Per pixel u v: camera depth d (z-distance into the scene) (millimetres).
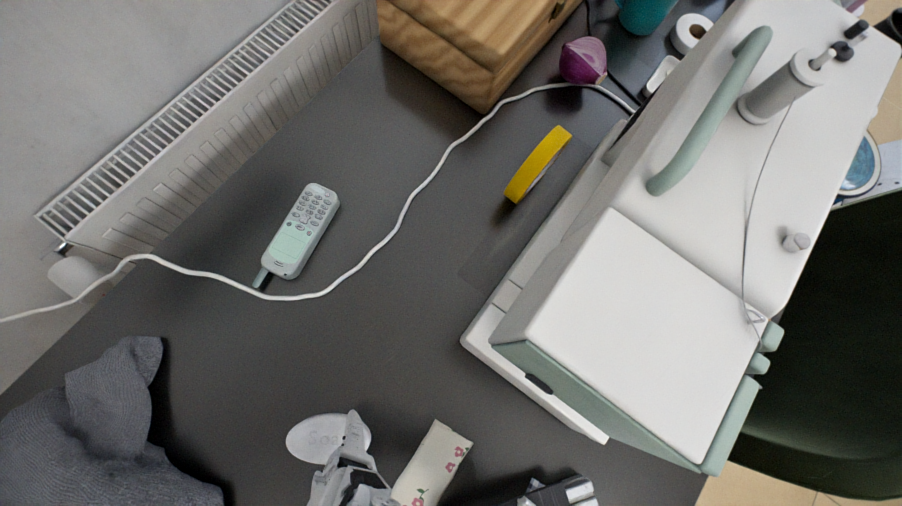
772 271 247
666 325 230
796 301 681
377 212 533
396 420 470
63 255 564
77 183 561
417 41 543
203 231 501
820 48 300
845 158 276
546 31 582
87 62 512
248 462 442
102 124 576
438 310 508
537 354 230
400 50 583
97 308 465
